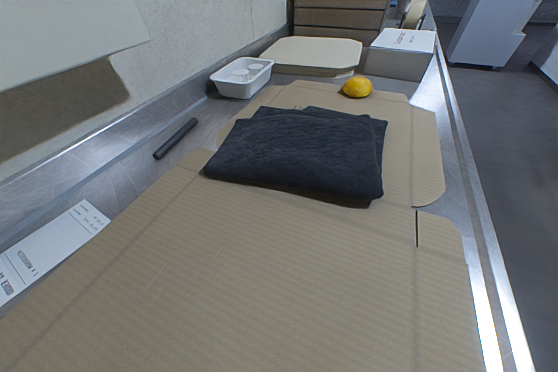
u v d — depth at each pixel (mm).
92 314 217
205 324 208
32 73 222
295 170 307
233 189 330
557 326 916
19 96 273
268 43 784
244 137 390
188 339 200
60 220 303
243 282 234
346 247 258
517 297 997
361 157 314
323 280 233
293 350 192
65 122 323
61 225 297
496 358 186
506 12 2466
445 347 190
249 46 681
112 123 372
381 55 586
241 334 201
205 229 282
